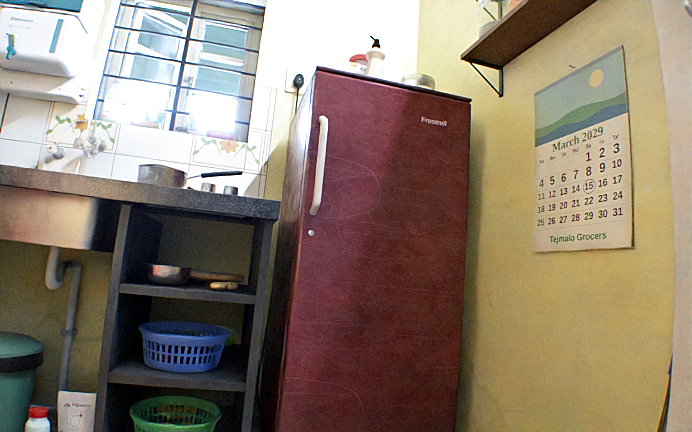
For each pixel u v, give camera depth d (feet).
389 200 3.999
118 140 5.324
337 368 3.665
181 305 5.265
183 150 5.516
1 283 4.750
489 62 4.186
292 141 5.188
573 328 2.937
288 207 4.732
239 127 6.331
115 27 5.806
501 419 3.548
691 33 1.617
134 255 3.941
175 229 5.369
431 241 4.052
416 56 6.608
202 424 3.686
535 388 3.213
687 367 1.488
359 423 3.647
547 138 3.461
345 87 4.041
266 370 4.819
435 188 4.138
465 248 4.140
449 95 4.332
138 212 3.895
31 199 3.542
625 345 2.480
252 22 6.605
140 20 6.232
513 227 3.796
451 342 3.966
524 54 3.908
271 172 5.780
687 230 1.587
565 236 3.118
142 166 4.003
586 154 3.010
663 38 1.764
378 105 4.103
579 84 3.147
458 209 4.172
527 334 3.414
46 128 5.110
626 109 2.681
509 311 3.689
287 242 4.426
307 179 3.828
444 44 5.681
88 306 4.984
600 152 2.878
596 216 2.845
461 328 4.016
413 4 6.733
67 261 4.479
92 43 5.262
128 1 6.107
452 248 4.098
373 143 4.036
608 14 2.900
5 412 3.355
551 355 3.108
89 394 3.839
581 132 3.083
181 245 5.362
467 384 4.149
